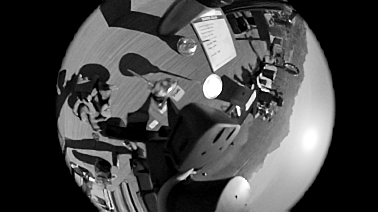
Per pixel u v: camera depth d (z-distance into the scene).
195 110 0.051
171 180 0.061
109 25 0.081
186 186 0.059
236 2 0.175
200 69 0.348
